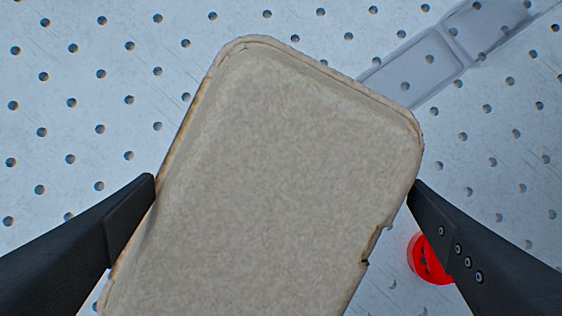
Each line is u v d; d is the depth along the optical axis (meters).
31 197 0.464
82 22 0.492
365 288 0.469
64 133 0.475
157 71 0.501
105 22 0.505
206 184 0.128
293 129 0.129
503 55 0.512
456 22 0.514
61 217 0.463
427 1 0.516
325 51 0.502
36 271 0.085
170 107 0.484
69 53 0.486
